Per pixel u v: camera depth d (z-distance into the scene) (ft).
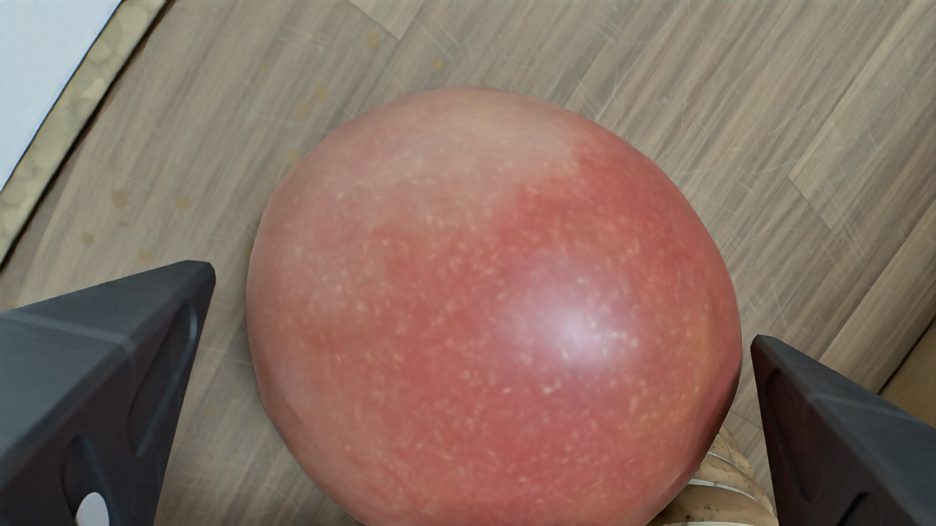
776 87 0.564
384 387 0.289
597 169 0.301
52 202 0.326
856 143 0.657
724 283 0.353
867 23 0.579
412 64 0.396
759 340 0.398
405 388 0.287
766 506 0.682
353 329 0.285
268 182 0.386
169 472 0.443
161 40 0.317
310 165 0.307
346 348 0.287
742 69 0.534
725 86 0.534
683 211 0.335
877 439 0.307
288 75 0.361
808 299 0.749
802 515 0.336
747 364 0.750
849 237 0.731
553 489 0.318
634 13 0.457
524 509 0.323
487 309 0.279
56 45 0.282
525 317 0.282
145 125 0.333
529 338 0.284
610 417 0.307
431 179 0.280
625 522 0.370
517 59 0.431
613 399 0.303
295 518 0.523
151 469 0.258
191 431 0.438
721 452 0.663
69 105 0.300
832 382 0.360
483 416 0.292
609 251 0.291
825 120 0.616
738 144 0.575
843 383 0.363
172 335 0.275
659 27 0.474
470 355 0.282
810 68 0.572
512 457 0.304
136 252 0.363
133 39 0.301
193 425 0.437
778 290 0.712
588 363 0.293
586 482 0.321
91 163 0.328
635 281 0.297
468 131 0.289
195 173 0.360
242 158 0.370
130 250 0.361
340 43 0.367
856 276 0.777
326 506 0.535
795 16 0.533
